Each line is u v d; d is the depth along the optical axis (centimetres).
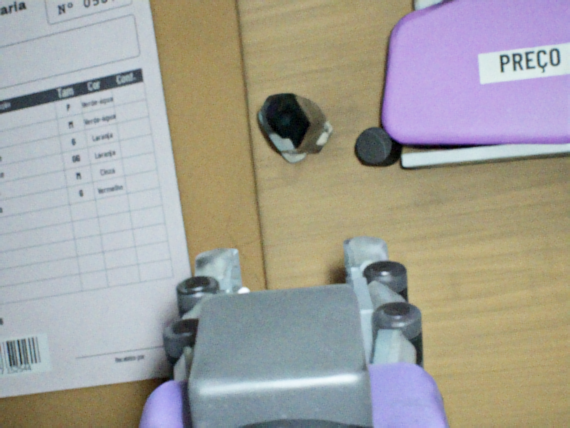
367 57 43.9
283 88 45.1
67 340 47.8
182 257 46.0
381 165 41.9
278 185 45.1
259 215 45.2
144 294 46.6
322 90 44.5
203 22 45.9
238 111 45.3
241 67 45.3
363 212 43.9
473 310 42.4
